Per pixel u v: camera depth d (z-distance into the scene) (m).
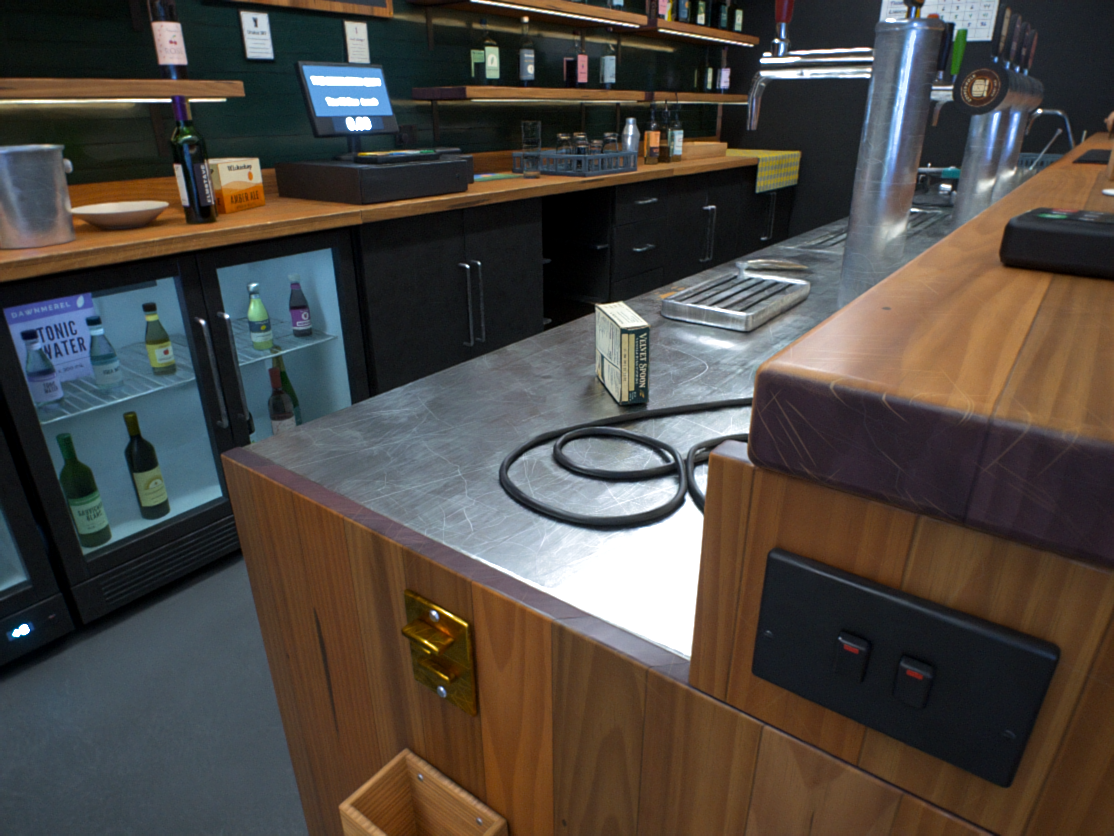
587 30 3.550
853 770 0.343
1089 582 0.252
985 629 0.273
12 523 1.505
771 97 4.710
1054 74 3.778
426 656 0.510
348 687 0.661
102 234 1.637
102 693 1.545
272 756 1.396
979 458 0.254
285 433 0.709
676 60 4.286
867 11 4.211
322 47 2.436
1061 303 0.385
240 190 1.987
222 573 1.954
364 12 2.507
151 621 1.768
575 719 0.465
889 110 0.892
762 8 4.559
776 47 0.972
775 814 0.384
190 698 1.534
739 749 0.384
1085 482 0.236
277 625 0.716
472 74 2.795
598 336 0.821
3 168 1.397
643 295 1.222
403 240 2.184
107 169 1.999
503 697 0.508
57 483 1.560
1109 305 0.381
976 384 0.271
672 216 3.505
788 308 1.127
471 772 0.573
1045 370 0.286
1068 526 0.244
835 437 0.285
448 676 0.523
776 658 0.338
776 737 0.366
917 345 0.316
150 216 1.723
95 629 1.739
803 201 4.809
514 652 0.481
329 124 2.206
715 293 1.136
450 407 0.768
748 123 1.035
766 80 1.000
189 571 1.871
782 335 1.006
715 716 0.387
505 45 3.126
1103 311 0.369
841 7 4.287
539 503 0.567
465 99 2.765
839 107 4.481
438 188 2.279
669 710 0.408
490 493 0.596
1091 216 0.457
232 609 1.812
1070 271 0.447
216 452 1.867
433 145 2.938
